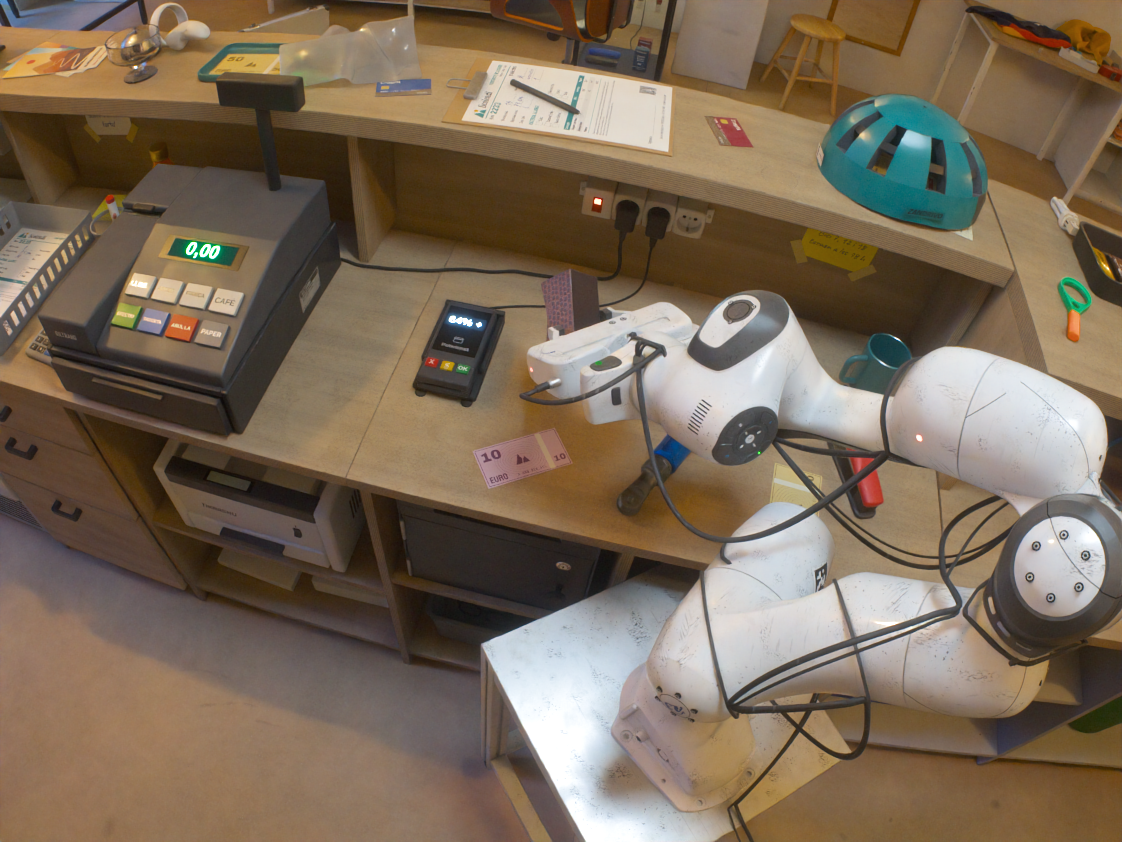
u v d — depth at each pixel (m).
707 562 1.007
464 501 1.026
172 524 1.432
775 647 0.619
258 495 1.253
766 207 1.008
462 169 1.265
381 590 1.409
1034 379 0.519
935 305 1.228
